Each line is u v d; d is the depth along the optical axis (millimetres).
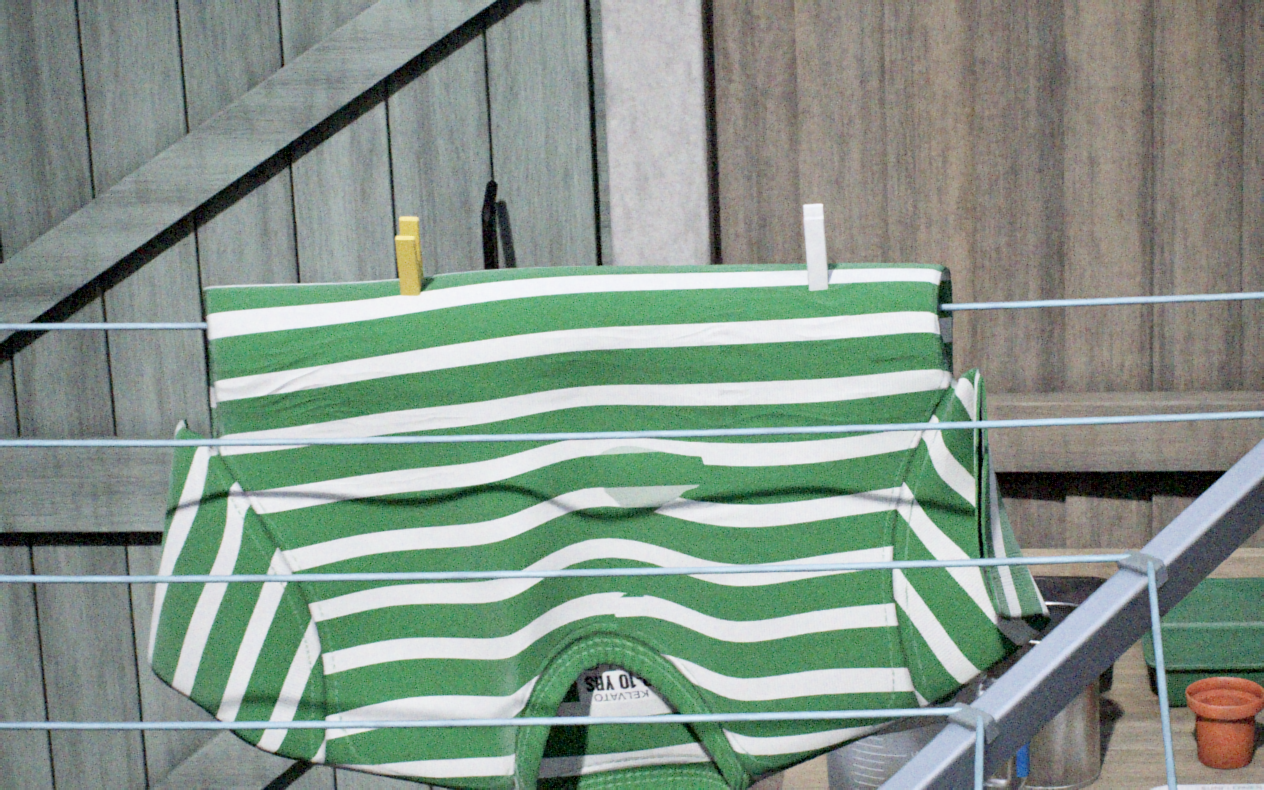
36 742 3714
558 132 3456
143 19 3462
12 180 3526
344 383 1706
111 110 3494
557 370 1705
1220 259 3453
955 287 3488
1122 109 3416
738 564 1723
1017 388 3511
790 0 3419
